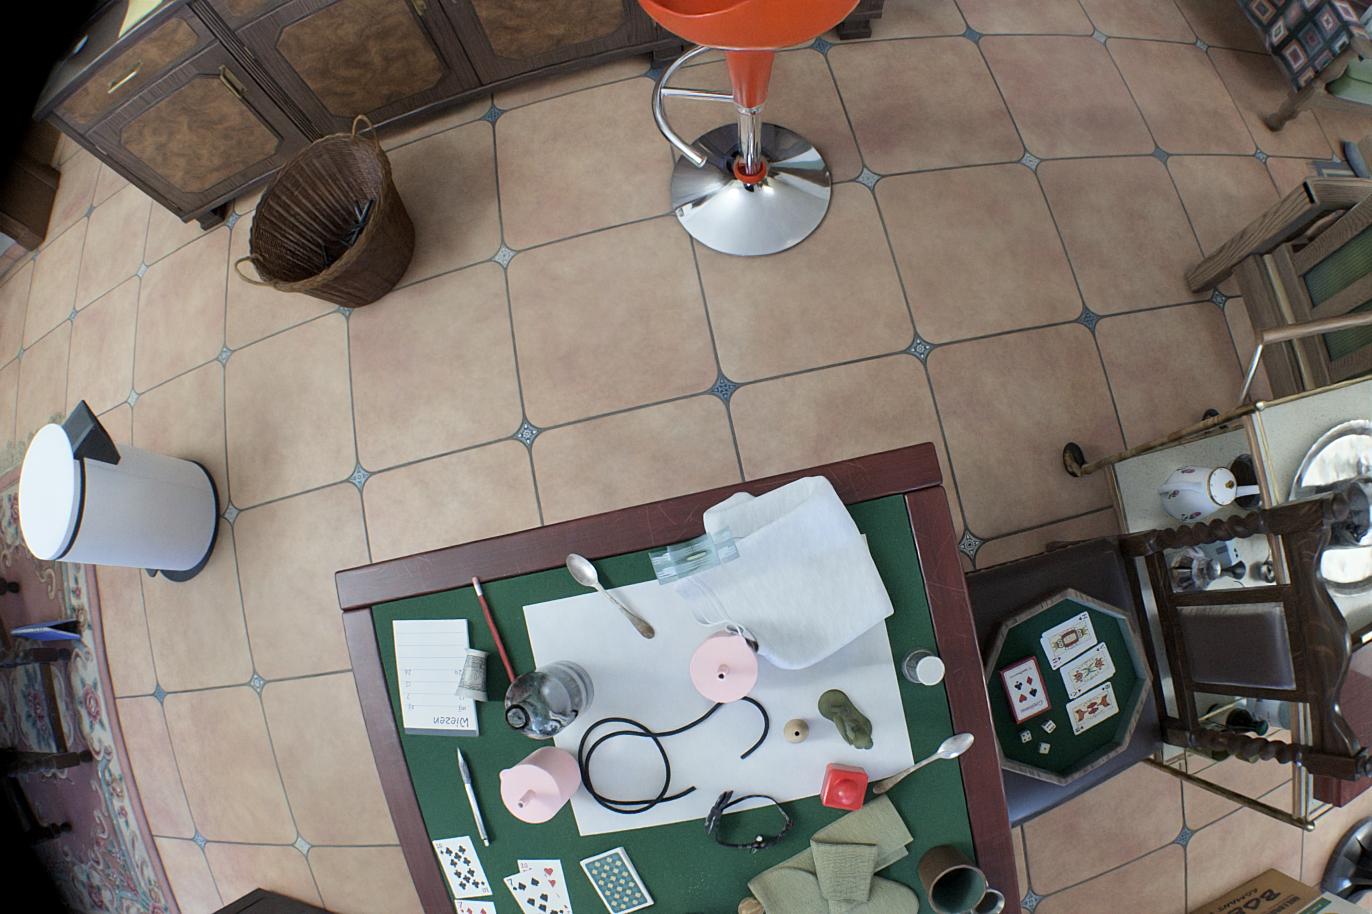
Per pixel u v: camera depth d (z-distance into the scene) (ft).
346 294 5.126
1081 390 5.502
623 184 5.696
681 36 3.162
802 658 2.737
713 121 5.778
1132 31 6.028
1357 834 4.825
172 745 5.039
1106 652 3.693
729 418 5.457
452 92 5.315
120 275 5.650
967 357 5.525
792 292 5.579
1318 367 4.442
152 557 4.520
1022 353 5.534
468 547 2.939
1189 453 4.775
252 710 5.113
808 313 5.558
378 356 5.508
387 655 2.877
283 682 5.155
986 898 2.690
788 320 5.550
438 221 5.661
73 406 5.456
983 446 5.438
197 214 5.325
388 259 5.182
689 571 2.936
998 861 2.779
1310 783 2.823
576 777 2.732
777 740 2.851
